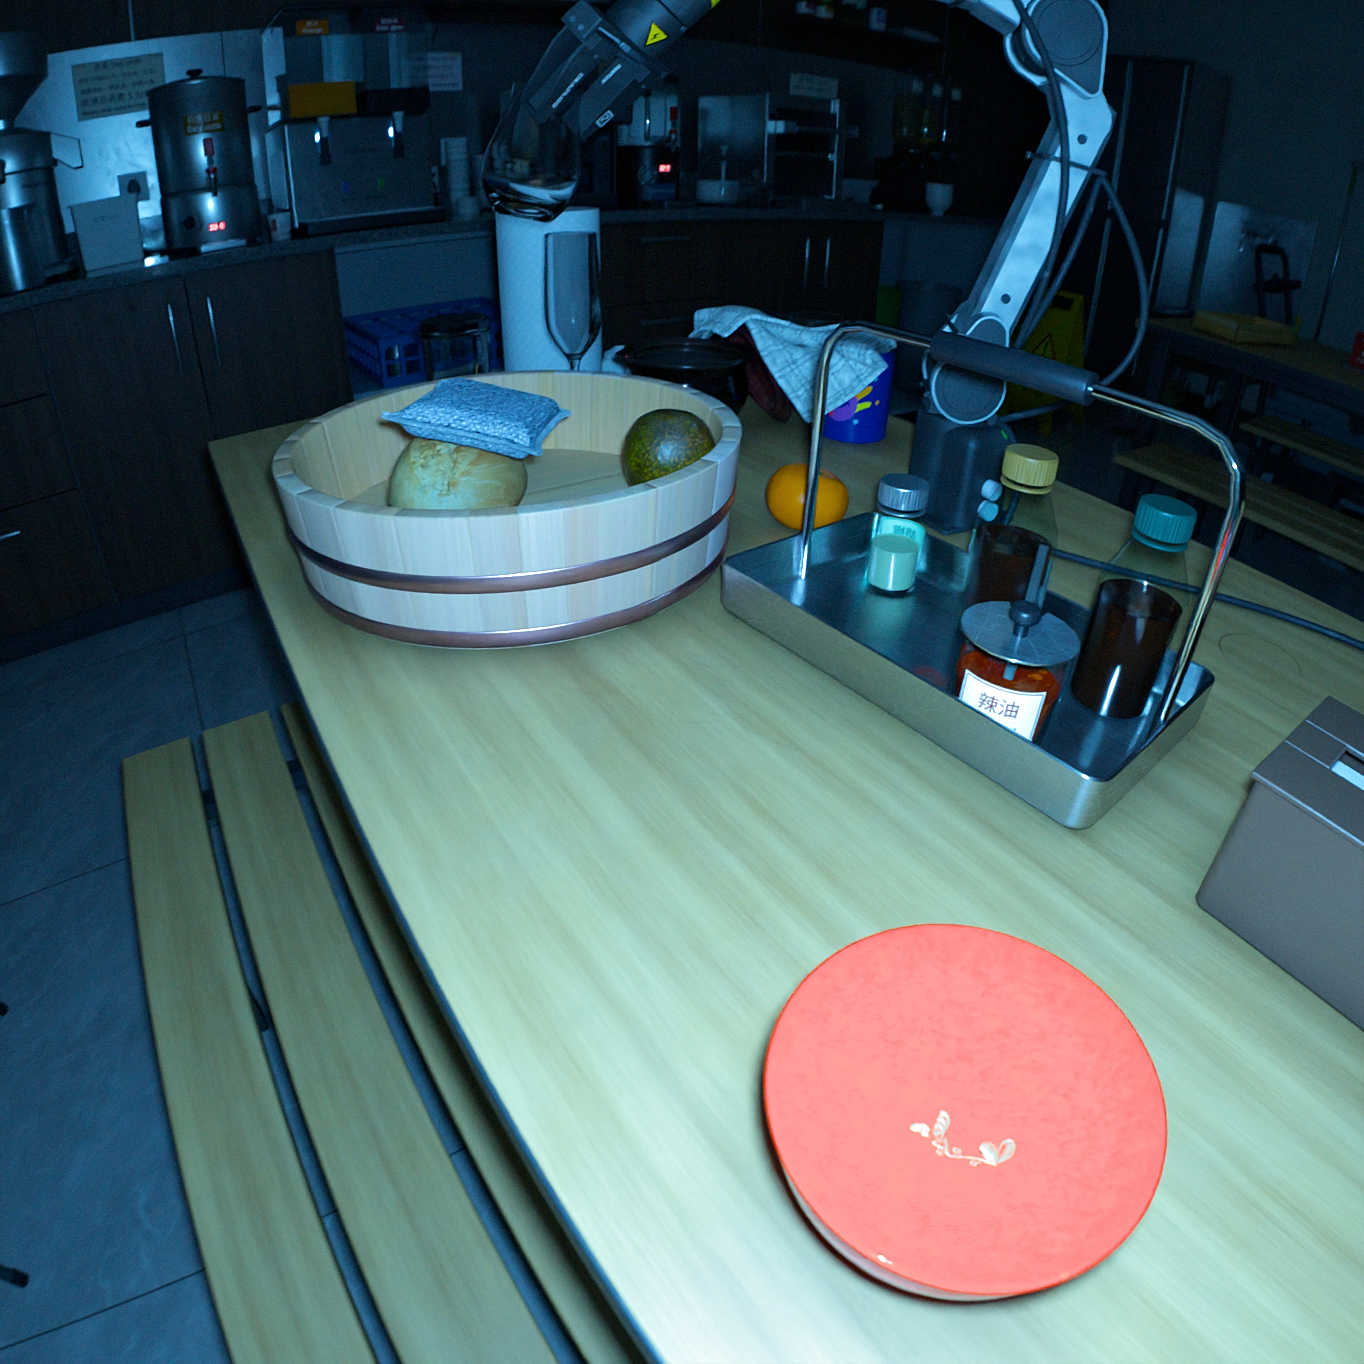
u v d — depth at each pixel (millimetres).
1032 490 474
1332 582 2409
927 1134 216
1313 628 577
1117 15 3582
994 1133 216
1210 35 3241
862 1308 219
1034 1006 246
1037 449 481
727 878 372
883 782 429
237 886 741
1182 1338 200
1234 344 1795
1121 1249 228
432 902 354
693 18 546
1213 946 334
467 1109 573
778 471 681
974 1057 237
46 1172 835
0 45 1254
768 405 942
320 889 745
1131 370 3990
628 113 2183
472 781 422
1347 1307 197
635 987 322
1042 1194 196
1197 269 3828
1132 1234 232
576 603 522
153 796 836
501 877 368
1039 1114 219
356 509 477
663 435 590
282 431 924
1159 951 334
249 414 1887
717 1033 305
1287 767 313
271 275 1758
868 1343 210
